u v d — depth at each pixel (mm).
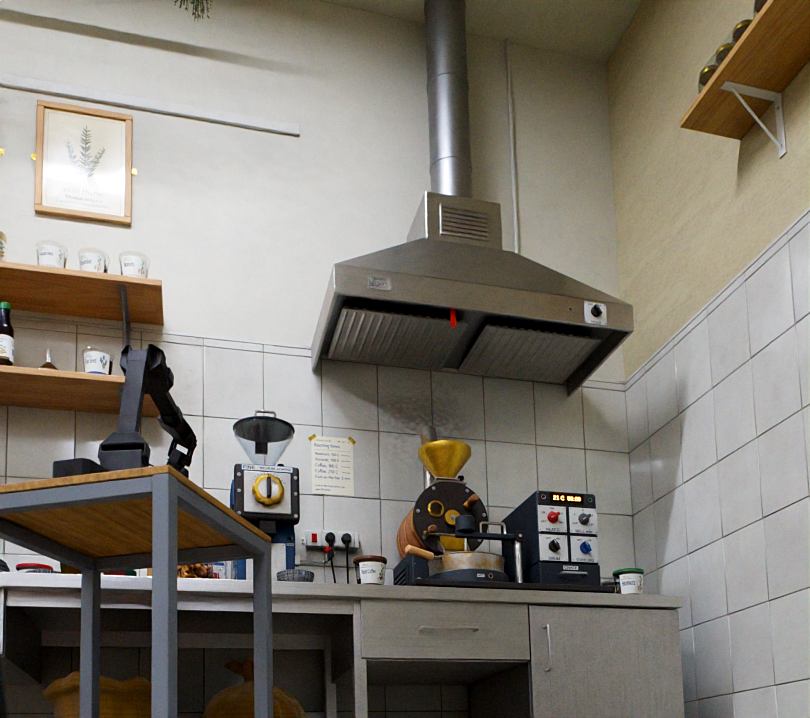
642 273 3241
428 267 2693
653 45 3151
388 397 3099
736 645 2696
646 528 3224
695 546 2911
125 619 2551
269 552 1974
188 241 2957
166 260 2929
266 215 3044
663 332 3100
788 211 2447
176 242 2945
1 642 2114
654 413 3164
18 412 2746
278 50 3124
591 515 2689
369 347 2944
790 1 2171
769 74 2400
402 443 3095
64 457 2771
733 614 2710
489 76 3357
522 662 2513
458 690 3055
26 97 2856
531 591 2493
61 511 1714
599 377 3349
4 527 1746
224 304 2968
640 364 3259
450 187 3020
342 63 3189
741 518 2668
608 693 2554
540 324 2891
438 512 2814
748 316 2628
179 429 2209
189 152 2991
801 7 2189
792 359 2437
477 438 3178
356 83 3196
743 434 2656
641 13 3233
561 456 3266
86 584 2043
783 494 2478
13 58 2858
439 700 3032
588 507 2692
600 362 3033
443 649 2427
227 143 3033
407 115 3240
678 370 3007
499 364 3089
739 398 2674
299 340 3029
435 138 3062
